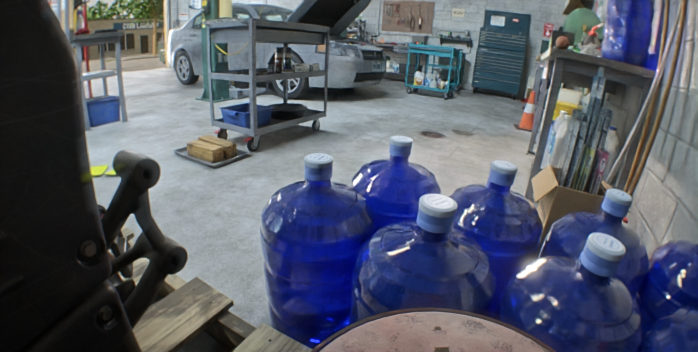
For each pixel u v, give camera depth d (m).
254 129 2.015
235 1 10.002
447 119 3.658
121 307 0.231
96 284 0.205
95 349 0.203
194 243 1.126
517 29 6.248
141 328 0.600
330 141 2.480
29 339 0.145
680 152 0.901
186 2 9.316
